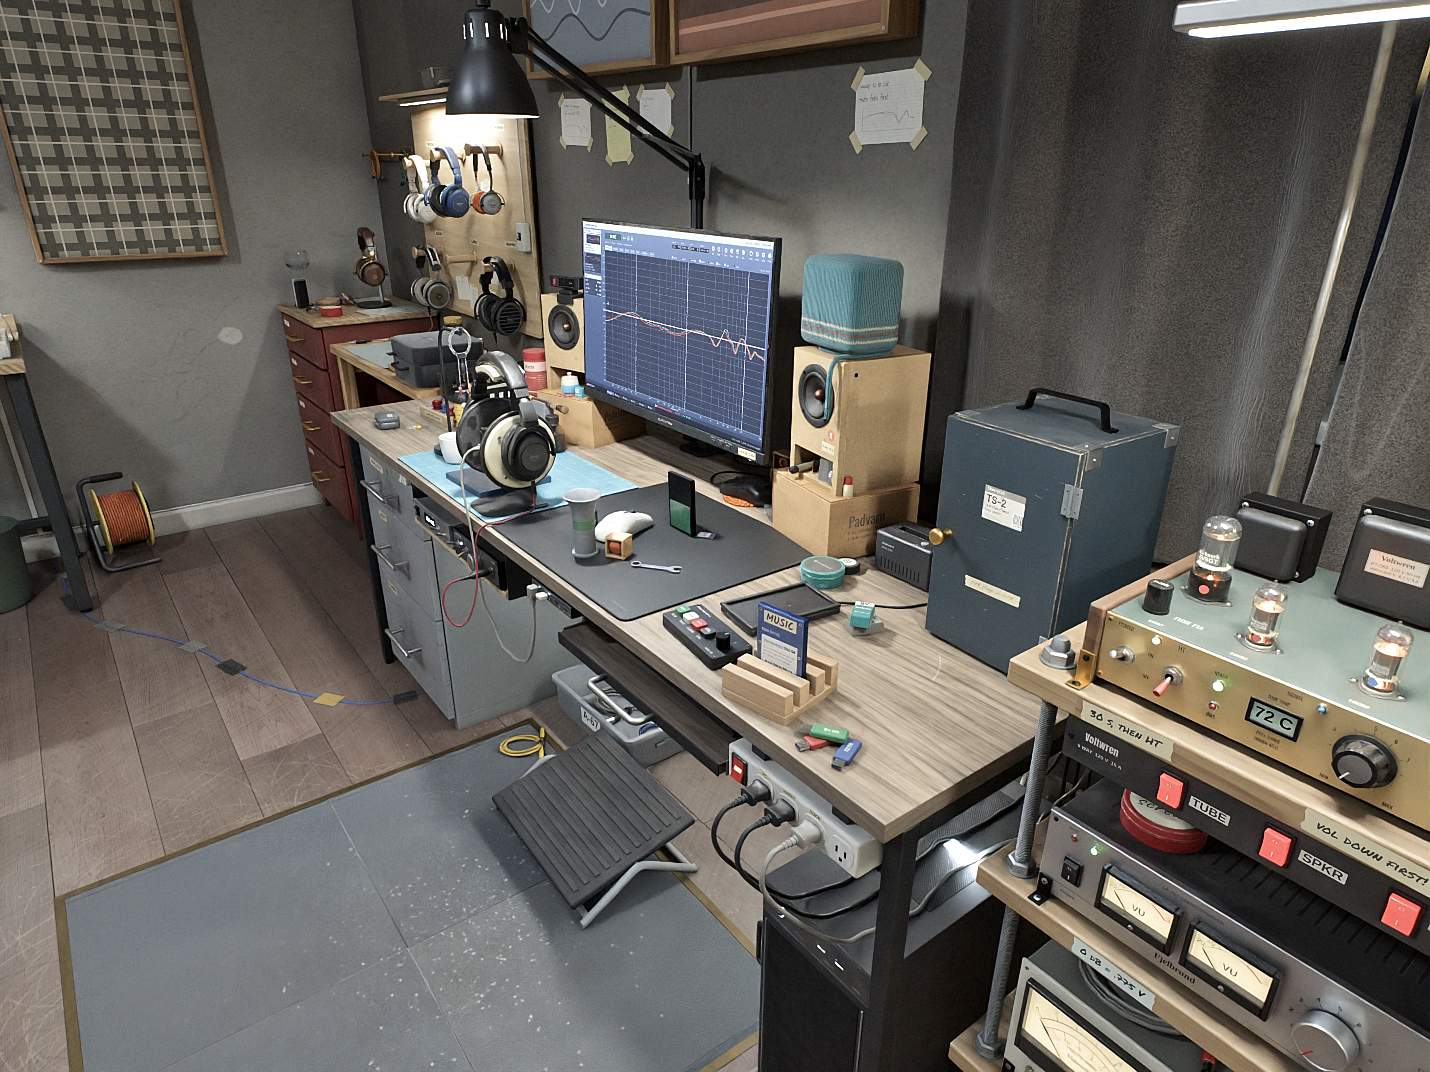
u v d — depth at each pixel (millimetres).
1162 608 730
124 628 2744
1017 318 1274
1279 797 638
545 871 1749
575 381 1985
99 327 3097
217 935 1663
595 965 1604
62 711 2332
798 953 1161
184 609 2859
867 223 1553
